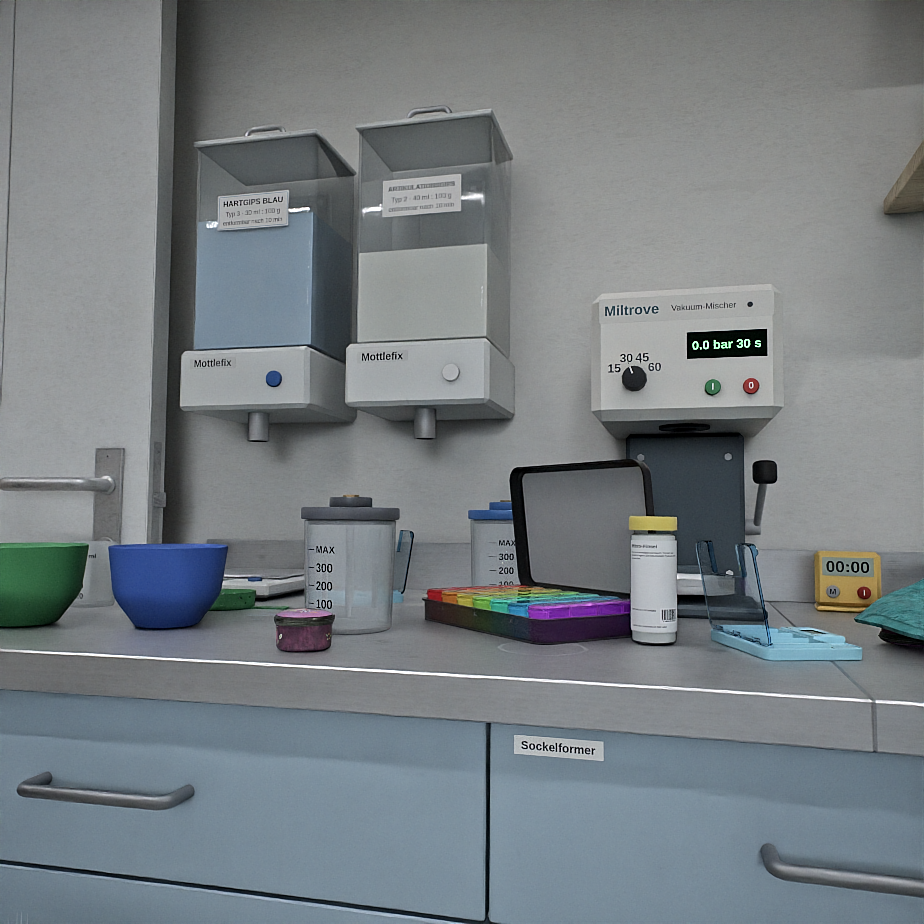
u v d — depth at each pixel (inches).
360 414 50.70
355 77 52.20
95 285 48.19
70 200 48.80
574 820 22.32
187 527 53.16
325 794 24.11
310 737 24.33
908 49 44.29
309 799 24.22
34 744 26.63
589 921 22.06
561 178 48.51
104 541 46.67
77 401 47.91
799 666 24.72
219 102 54.52
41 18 49.87
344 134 52.15
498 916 22.66
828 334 44.35
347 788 23.95
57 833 26.21
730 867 21.29
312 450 51.34
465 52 50.48
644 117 47.52
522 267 48.75
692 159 46.70
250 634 30.09
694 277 46.26
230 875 24.68
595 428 47.09
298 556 50.45
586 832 22.22
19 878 26.44
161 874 25.24
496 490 48.29
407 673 23.24
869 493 43.36
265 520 51.84
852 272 44.25
